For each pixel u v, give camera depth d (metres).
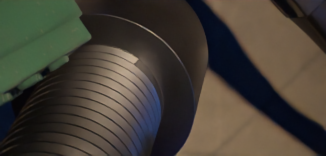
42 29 0.104
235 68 0.219
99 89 0.123
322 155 0.222
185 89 0.135
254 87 0.220
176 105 0.137
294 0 0.181
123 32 0.133
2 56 0.094
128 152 0.115
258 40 0.220
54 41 0.106
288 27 0.221
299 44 0.222
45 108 0.116
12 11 0.101
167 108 0.137
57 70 0.128
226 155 0.218
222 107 0.218
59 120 0.114
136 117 0.124
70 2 0.113
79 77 0.125
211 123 0.218
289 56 0.221
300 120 0.221
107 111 0.118
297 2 0.181
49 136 0.109
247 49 0.220
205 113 0.218
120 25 0.132
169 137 0.140
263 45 0.220
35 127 0.112
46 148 0.107
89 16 0.132
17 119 0.120
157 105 0.134
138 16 0.134
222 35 0.219
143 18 0.134
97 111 0.118
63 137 0.109
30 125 0.112
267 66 0.220
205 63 0.150
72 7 0.113
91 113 0.116
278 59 0.221
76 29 0.112
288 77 0.221
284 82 0.221
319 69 0.223
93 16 0.132
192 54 0.140
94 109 0.118
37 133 0.109
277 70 0.221
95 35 0.134
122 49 0.134
